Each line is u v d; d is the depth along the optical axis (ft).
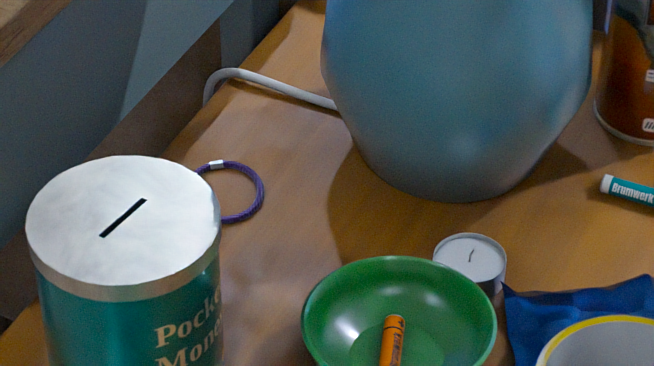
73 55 3.029
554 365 2.356
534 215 3.032
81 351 2.535
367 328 2.784
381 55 2.820
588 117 3.249
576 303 2.825
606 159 3.153
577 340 2.367
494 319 2.690
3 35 2.751
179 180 2.592
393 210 3.040
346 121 3.010
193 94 4.265
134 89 3.293
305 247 2.965
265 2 3.718
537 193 3.078
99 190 2.573
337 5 2.893
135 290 2.426
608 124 3.210
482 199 3.056
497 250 2.900
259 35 3.743
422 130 2.860
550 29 2.807
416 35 2.783
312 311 2.722
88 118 3.154
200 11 3.459
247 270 2.919
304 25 3.474
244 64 3.372
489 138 2.859
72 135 3.116
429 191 3.020
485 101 2.814
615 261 2.941
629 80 3.107
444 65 2.778
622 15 3.044
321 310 2.753
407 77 2.812
